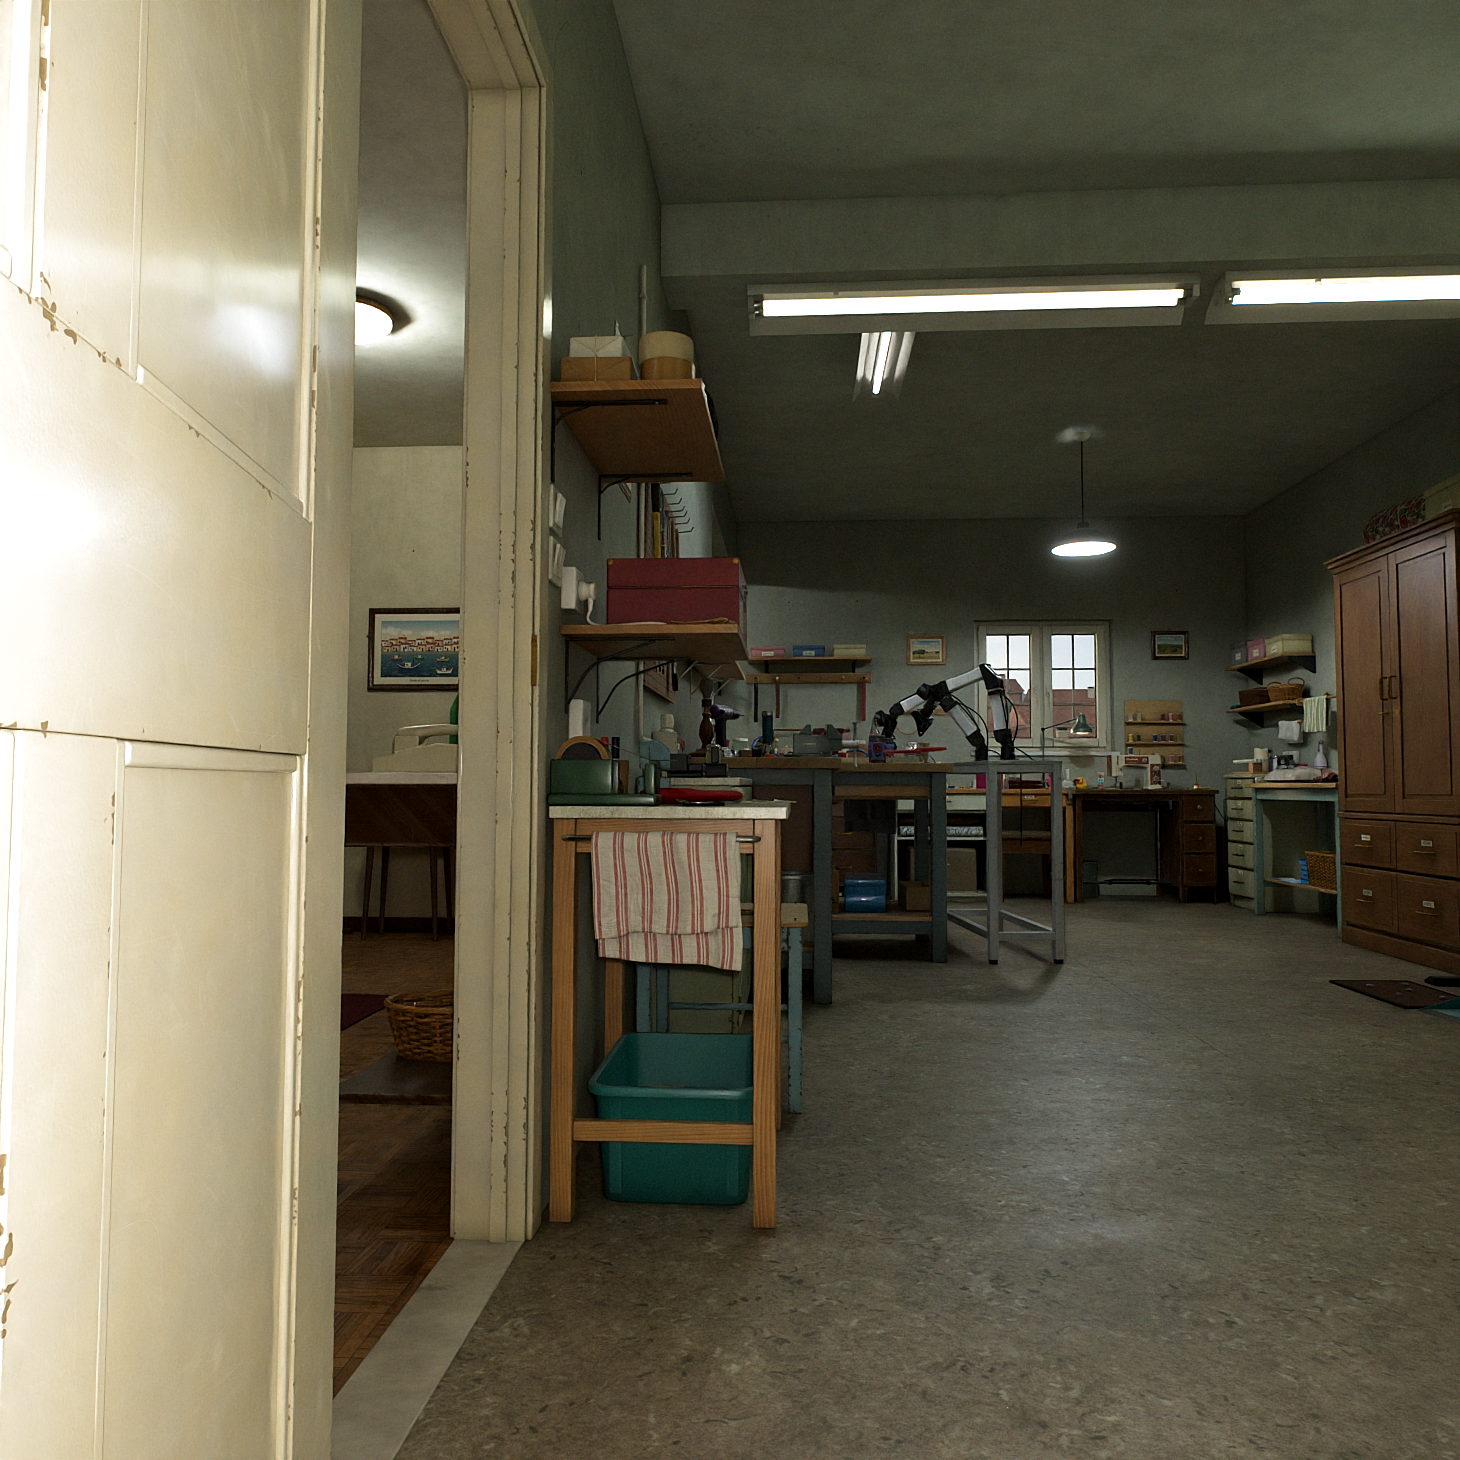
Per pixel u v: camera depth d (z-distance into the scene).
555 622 2.014
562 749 1.921
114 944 0.512
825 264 3.516
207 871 0.635
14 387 0.423
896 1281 1.646
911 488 6.952
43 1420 0.450
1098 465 6.442
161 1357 0.578
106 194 0.496
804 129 3.152
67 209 0.462
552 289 1.991
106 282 0.496
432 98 2.785
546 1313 1.543
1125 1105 2.558
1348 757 5.200
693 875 1.795
